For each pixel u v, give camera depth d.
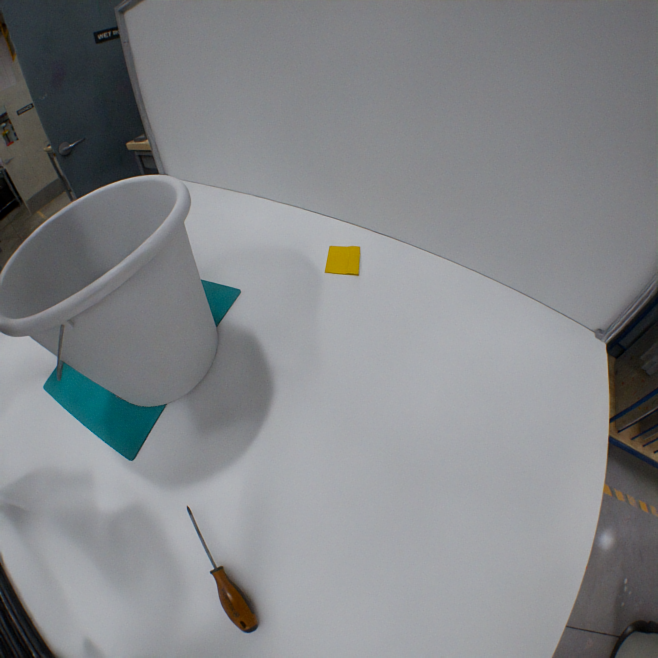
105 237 0.390
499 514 0.316
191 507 0.335
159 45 0.531
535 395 0.423
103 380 0.314
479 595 0.250
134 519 0.316
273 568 0.292
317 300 0.561
